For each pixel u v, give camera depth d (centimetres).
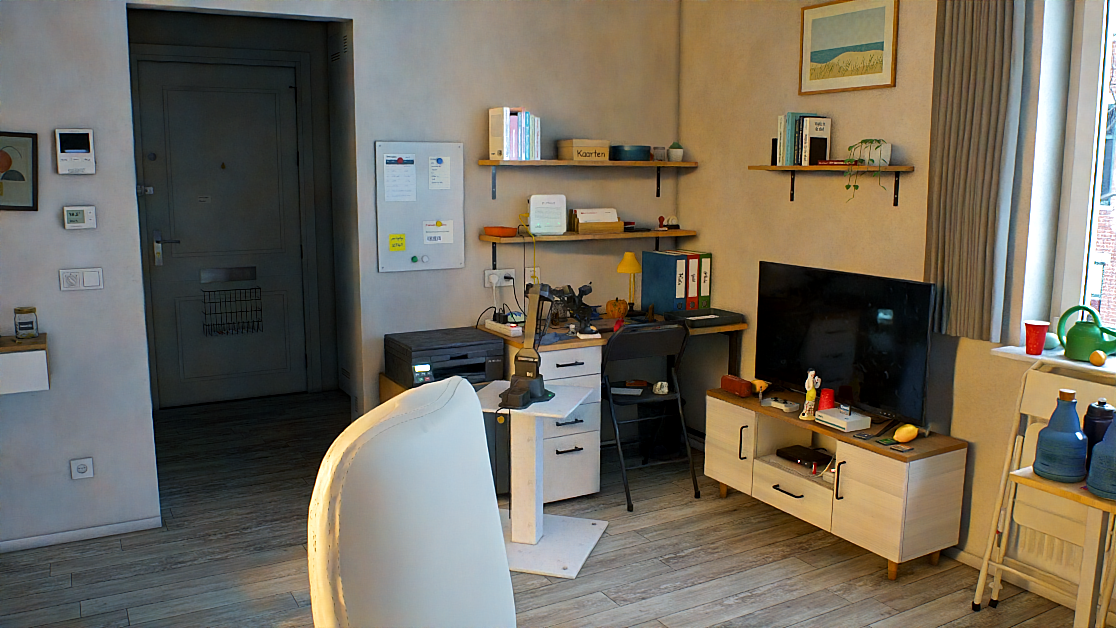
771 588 314.3
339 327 587.3
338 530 64.6
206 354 554.8
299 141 563.1
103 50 330.5
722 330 422.5
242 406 555.2
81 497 349.0
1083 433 209.6
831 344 356.4
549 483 387.5
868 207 361.8
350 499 65.0
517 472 345.9
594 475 398.9
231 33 534.4
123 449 354.5
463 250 415.4
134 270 347.3
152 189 525.5
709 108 444.4
